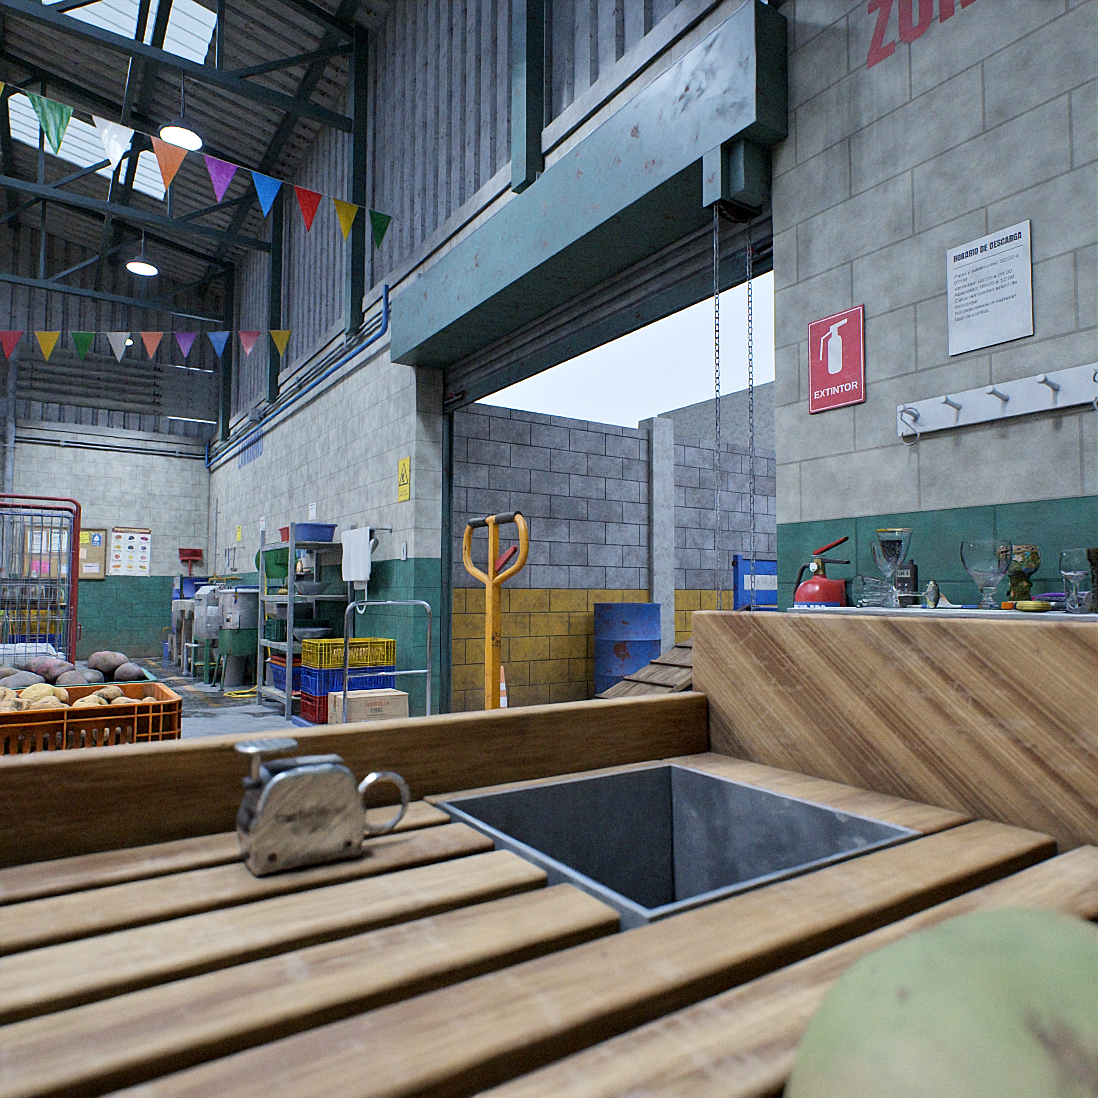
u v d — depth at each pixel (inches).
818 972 9.71
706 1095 7.33
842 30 94.28
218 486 431.38
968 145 80.71
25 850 13.76
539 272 143.61
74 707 53.63
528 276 145.45
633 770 20.73
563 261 138.82
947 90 82.83
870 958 6.05
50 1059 7.86
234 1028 8.49
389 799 17.62
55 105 140.17
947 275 81.90
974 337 79.28
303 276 311.88
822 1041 5.44
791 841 17.97
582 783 19.73
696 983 9.68
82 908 11.60
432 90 208.16
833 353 93.50
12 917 11.27
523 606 244.70
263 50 261.47
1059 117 73.46
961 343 80.39
